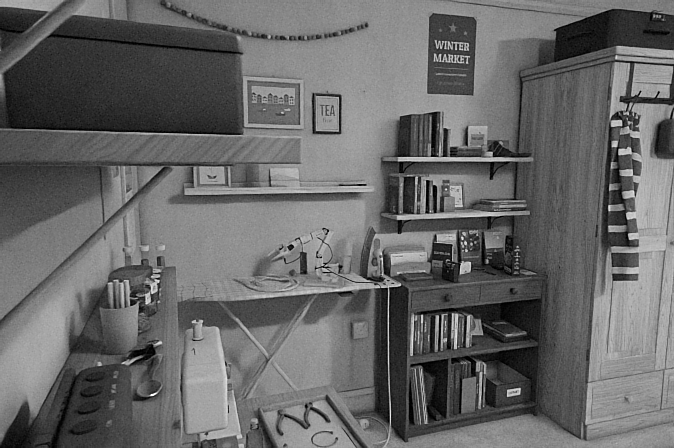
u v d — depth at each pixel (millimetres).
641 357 2502
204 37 327
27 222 518
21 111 296
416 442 2416
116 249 1279
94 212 951
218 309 2357
